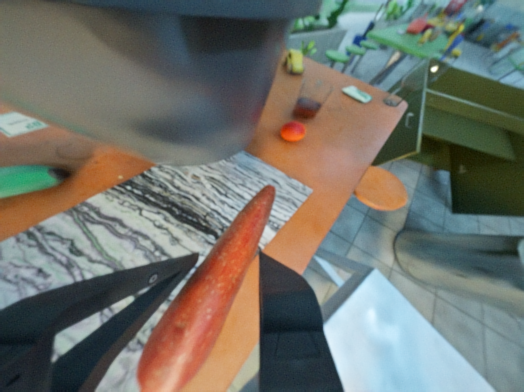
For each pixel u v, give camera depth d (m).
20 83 0.071
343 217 1.019
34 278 0.153
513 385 0.699
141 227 0.194
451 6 7.873
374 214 1.076
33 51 0.059
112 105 0.091
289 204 0.249
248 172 0.268
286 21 0.101
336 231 0.956
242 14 0.061
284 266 0.077
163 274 0.080
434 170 1.473
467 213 1.123
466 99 1.043
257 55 0.103
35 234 0.172
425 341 0.289
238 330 0.161
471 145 1.019
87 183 0.214
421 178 1.379
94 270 0.164
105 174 0.225
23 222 0.178
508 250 0.559
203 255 0.189
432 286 0.802
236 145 0.223
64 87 0.075
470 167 1.246
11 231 0.172
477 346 0.757
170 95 0.095
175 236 0.195
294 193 0.262
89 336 0.060
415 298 0.826
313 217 0.247
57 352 0.131
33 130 0.243
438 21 3.067
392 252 0.946
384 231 1.016
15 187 0.171
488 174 1.123
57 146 0.235
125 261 0.173
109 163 0.235
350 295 0.310
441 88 1.020
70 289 0.053
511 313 0.553
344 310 0.293
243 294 0.178
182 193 0.227
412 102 0.774
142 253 0.179
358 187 0.656
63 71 0.068
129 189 0.217
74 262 0.165
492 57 6.610
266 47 0.103
